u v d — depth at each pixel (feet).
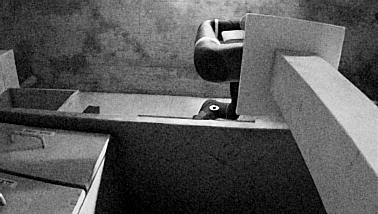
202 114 4.283
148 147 2.303
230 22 3.979
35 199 1.426
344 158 0.832
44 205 1.396
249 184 2.445
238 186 2.462
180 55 7.093
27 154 1.814
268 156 2.281
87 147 1.963
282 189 2.465
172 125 2.187
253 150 2.258
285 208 2.598
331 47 1.777
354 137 0.808
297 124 1.349
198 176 2.425
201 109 4.398
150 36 6.893
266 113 2.066
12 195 1.417
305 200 2.537
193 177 2.434
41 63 7.385
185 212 2.675
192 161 2.346
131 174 2.465
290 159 2.288
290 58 1.614
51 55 7.253
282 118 6.662
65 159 1.812
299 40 1.779
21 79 7.671
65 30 6.886
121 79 7.505
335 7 6.119
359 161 0.729
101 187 1.893
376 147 0.748
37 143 1.953
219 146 2.255
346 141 0.831
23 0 6.457
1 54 5.202
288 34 1.767
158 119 2.242
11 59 5.558
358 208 0.686
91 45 7.074
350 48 6.600
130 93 7.703
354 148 0.771
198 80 7.392
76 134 2.110
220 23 3.963
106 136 2.111
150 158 2.358
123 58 7.215
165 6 6.504
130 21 6.728
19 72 7.557
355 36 6.418
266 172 2.368
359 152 0.736
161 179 2.469
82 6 6.559
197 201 2.584
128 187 2.552
